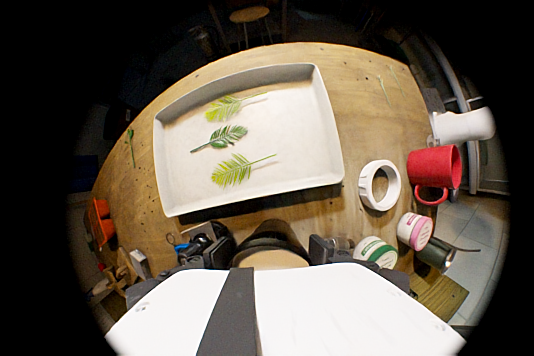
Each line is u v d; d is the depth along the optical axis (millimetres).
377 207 161
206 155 155
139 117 118
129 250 189
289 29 579
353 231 196
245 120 148
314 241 103
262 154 160
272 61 124
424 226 143
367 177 153
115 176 139
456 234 246
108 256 196
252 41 628
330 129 141
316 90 133
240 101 139
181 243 188
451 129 148
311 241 111
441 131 192
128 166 141
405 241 178
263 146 158
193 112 136
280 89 138
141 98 620
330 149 155
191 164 156
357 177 176
